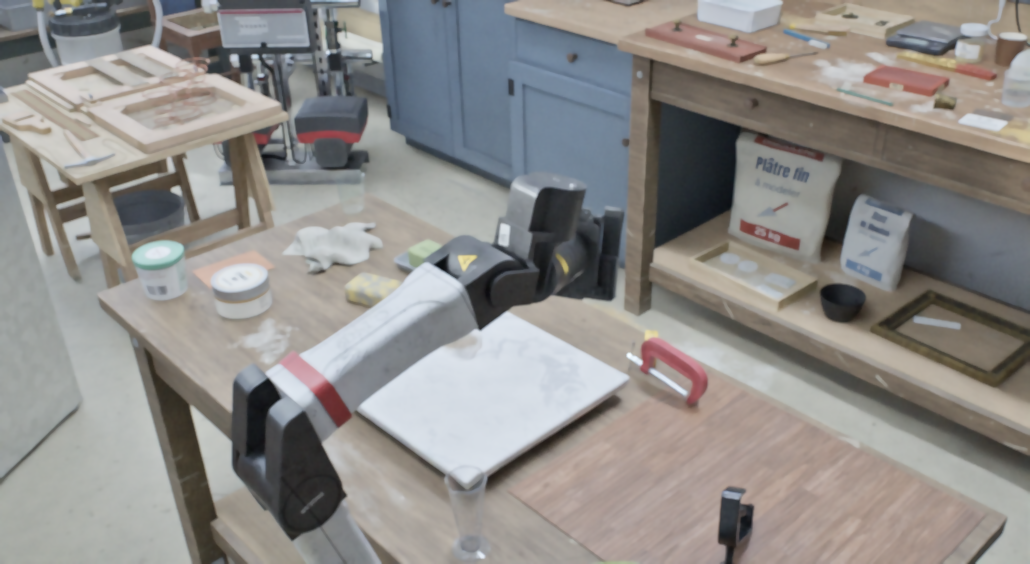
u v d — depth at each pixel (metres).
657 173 2.995
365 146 4.506
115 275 3.181
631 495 1.412
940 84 2.338
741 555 1.309
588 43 3.134
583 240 1.041
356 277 1.902
